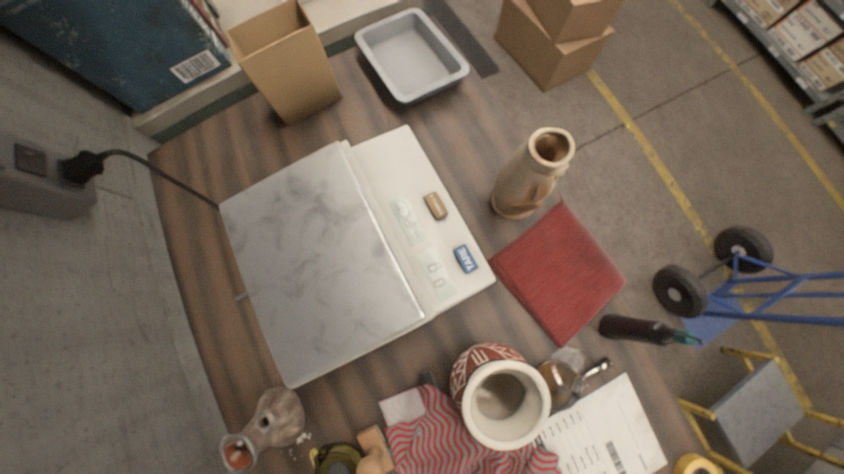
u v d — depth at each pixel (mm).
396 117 492
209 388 394
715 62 1635
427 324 417
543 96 1540
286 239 353
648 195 1412
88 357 259
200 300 421
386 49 523
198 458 318
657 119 1521
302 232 355
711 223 1379
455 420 364
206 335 409
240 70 499
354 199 365
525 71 1566
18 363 203
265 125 491
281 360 320
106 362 274
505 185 360
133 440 261
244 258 347
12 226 240
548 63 1376
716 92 1577
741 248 1197
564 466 368
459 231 406
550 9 1188
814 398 1167
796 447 1021
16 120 280
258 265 346
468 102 500
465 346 410
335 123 490
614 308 421
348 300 337
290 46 357
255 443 281
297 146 481
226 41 500
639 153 1468
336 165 375
